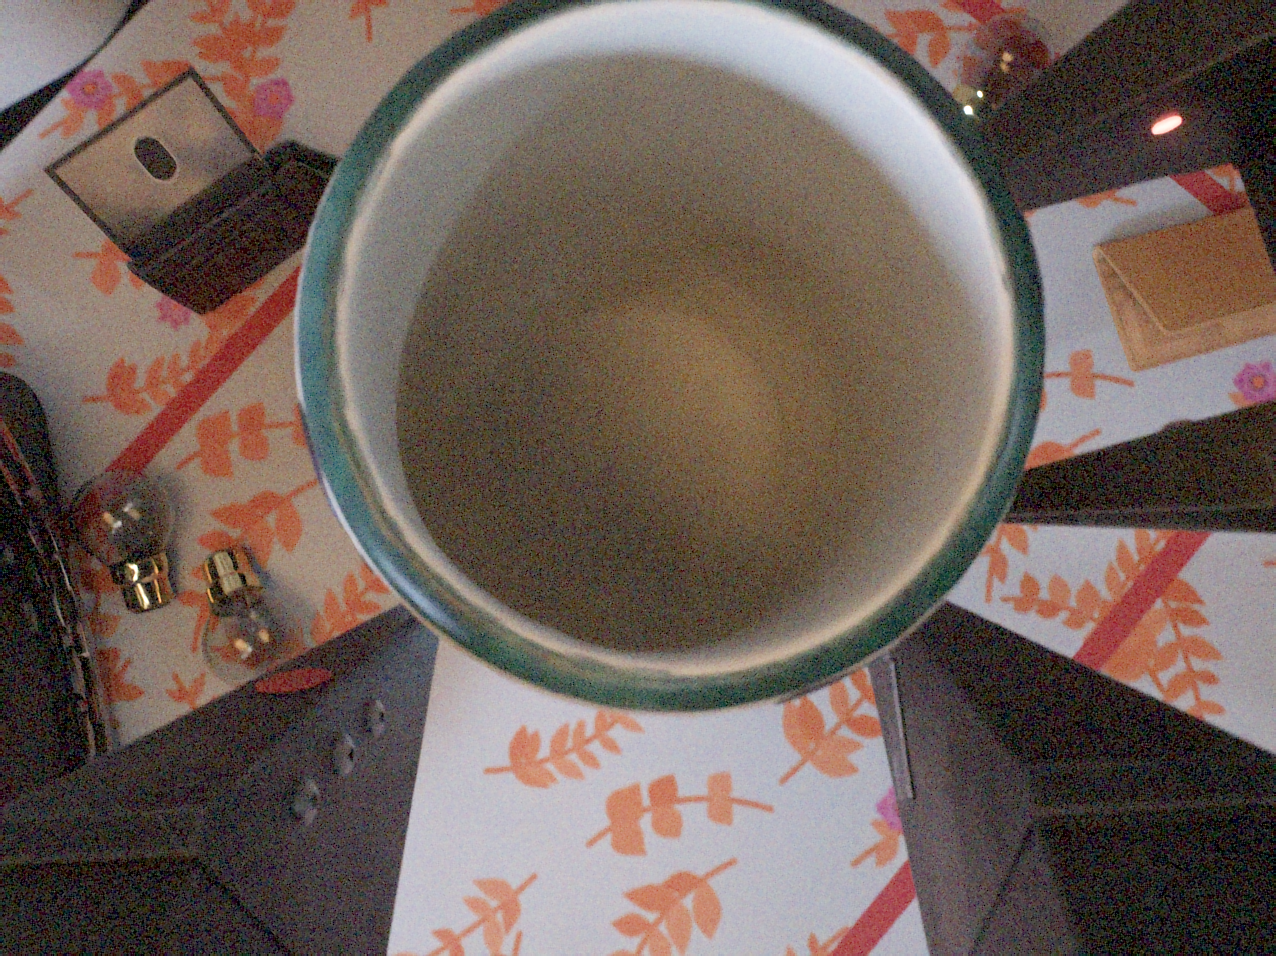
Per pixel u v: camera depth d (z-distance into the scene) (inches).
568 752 19.12
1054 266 19.99
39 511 17.91
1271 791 3.67
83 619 18.55
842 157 5.06
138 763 4.55
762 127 5.36
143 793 4.20
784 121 5.10
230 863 4.17
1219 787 3.69
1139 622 19.22
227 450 19.84
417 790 19.08
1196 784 3.71
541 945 18.75
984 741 4.30
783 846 18.87
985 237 4.10
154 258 17.46
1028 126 7.36
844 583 5.08
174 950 3.72
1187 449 6.74
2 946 3.76
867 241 5.82
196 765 4.47
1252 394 19.65
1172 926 3.45
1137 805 3.67
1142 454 6.93
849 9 20.63
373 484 3.93
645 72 4.76
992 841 4.28
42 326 20.16
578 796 19.03
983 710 4.42
